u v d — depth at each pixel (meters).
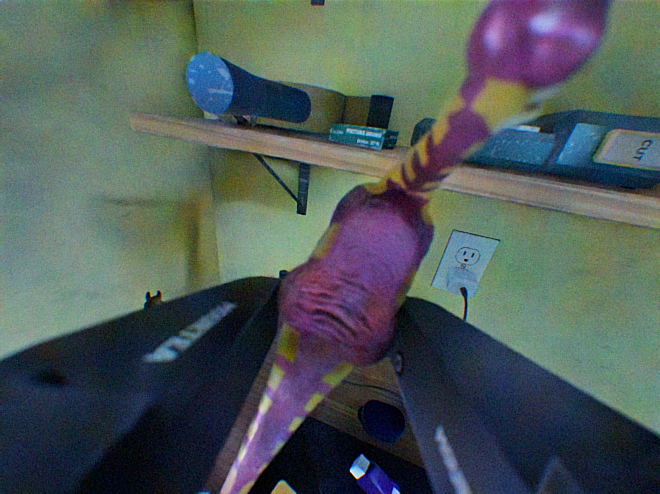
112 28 0.306
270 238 0.532
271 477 0.295
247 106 0.187
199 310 0.064
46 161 0.281
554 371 0.442
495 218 0.373
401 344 0.085
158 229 0.436
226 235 0.571
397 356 0.086
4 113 0.244
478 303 0.437
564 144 0.182
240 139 0.221
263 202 0.500
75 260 0.332
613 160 0.171
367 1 0.320
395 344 0.092
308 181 0.445
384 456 0.329
